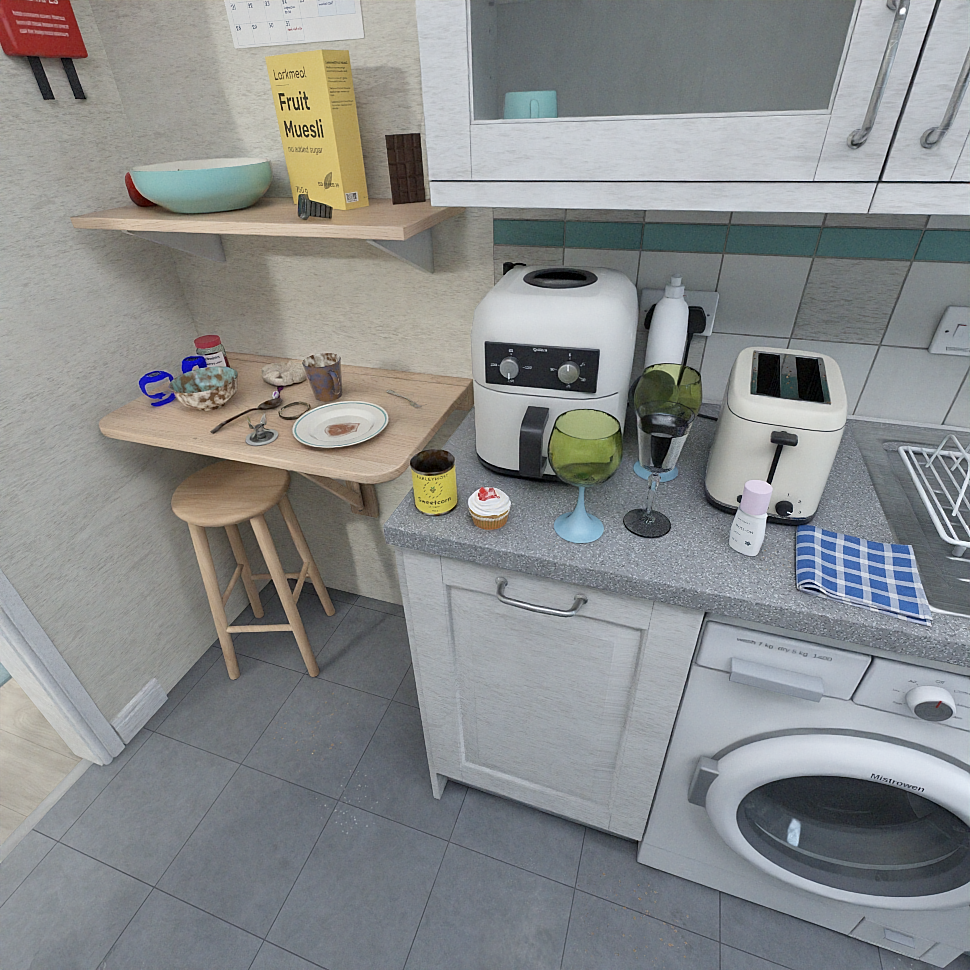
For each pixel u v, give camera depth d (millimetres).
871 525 862
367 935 1205
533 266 1005
